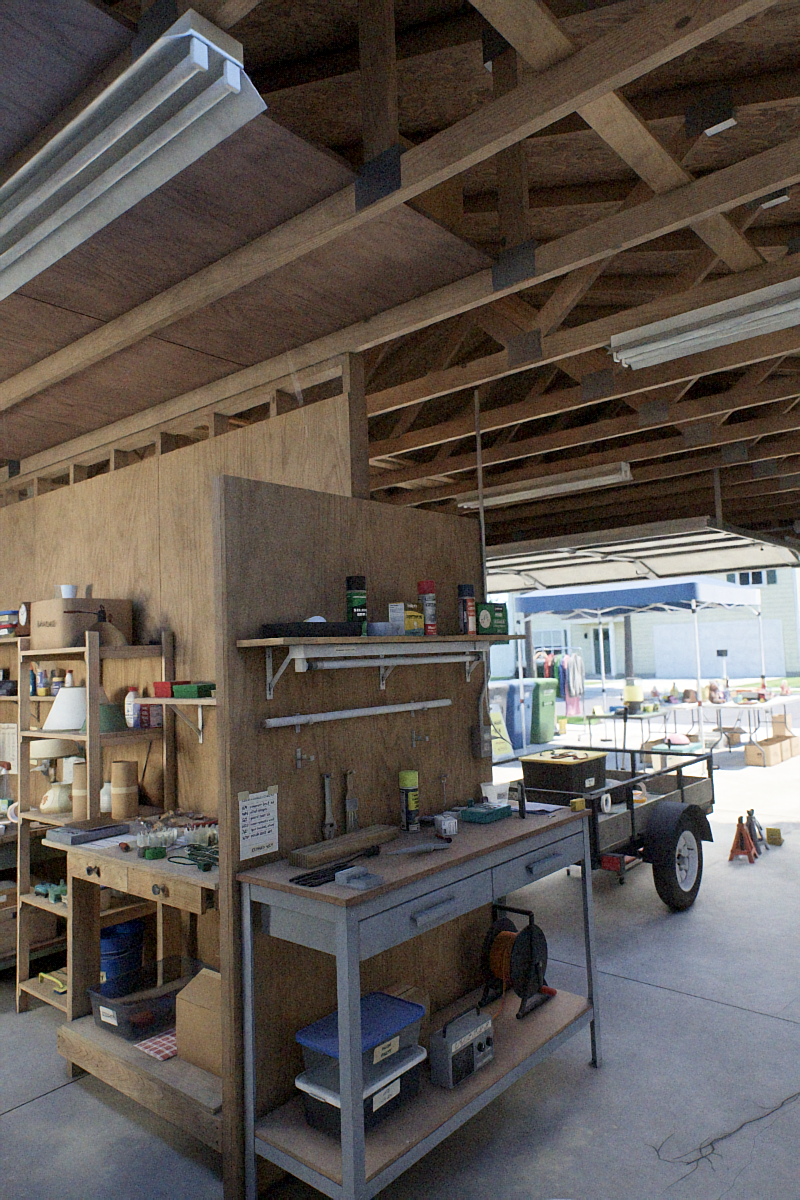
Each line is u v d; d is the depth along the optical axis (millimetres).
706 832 4812
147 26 1503
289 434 3061
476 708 3210
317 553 2601
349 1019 1972
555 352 3008
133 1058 2661
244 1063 2226
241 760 2309
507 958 2858
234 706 2304
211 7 1374
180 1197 2275
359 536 2760
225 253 2333
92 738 3209
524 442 4516
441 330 5739
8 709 4572
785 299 2408
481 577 3307
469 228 4553
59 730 3467
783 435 6868
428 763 2954
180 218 2143
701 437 4474
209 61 1412
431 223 2211
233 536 2347
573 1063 2906
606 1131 2501
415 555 2987
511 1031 2698
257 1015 2288
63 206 1793
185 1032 2630
